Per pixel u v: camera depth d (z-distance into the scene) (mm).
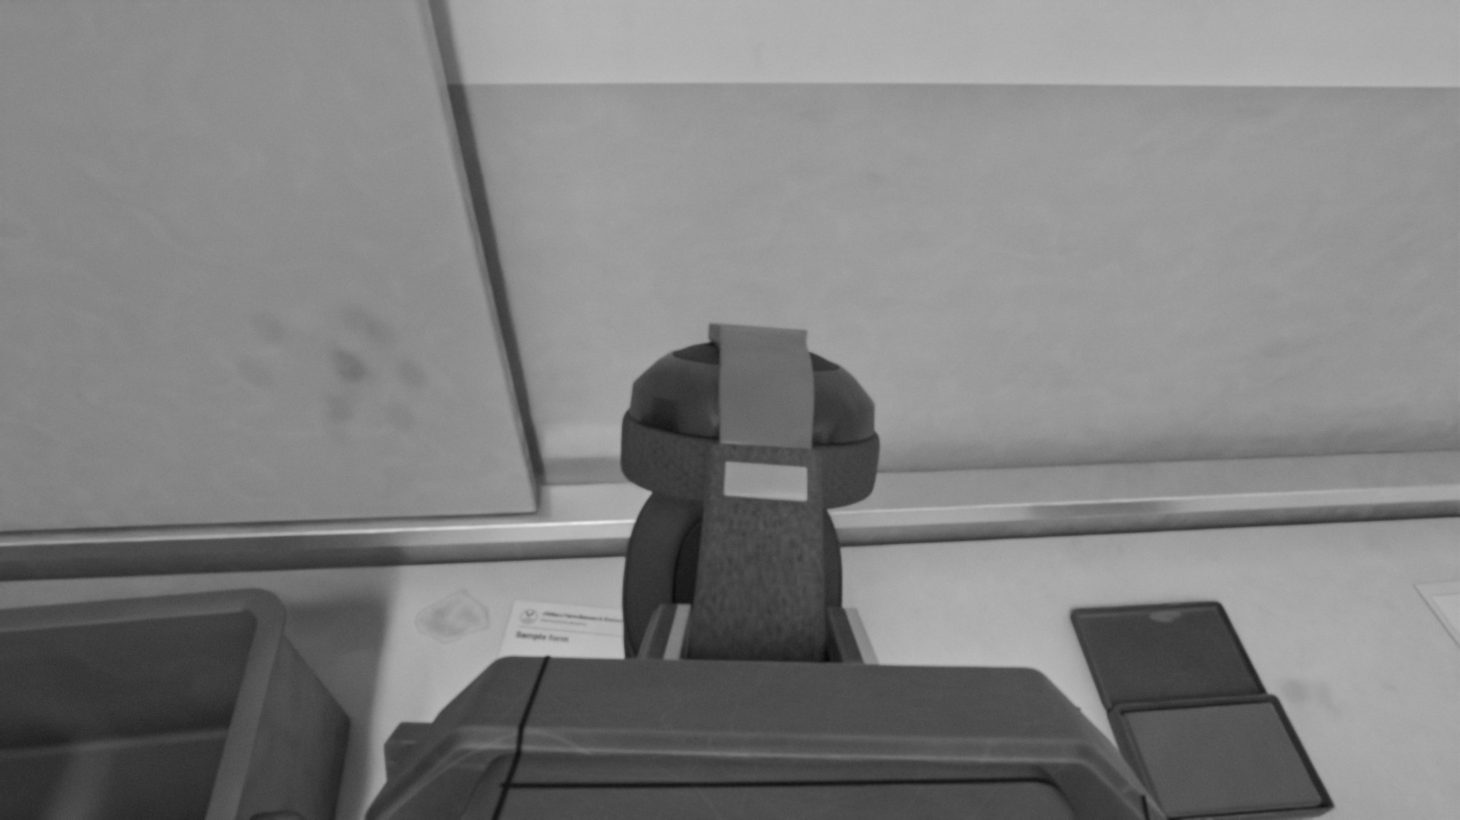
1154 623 579
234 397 423
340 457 464
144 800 474
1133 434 560
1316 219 434
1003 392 518
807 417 206
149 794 476
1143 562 617
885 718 124
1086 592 598
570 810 106
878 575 601
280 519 503
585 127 365
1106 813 119
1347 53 366
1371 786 512
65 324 380
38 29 285
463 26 329
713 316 453
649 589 307
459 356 415
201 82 303
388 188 342
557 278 426
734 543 185
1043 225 424
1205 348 502
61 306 373
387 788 123
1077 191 410
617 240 411
